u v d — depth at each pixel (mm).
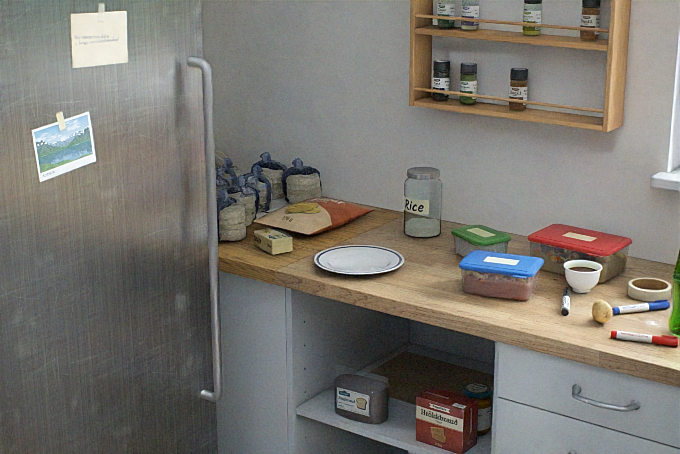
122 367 2582
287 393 2963
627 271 2815
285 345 2927
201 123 2651
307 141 3453
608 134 2885
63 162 2343
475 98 3025
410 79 3076
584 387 2424
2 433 2339
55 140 2317
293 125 3470
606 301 2622
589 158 2931
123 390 2597
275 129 3515
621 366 2339
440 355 3285
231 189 3181
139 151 2509
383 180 3324
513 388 2529
